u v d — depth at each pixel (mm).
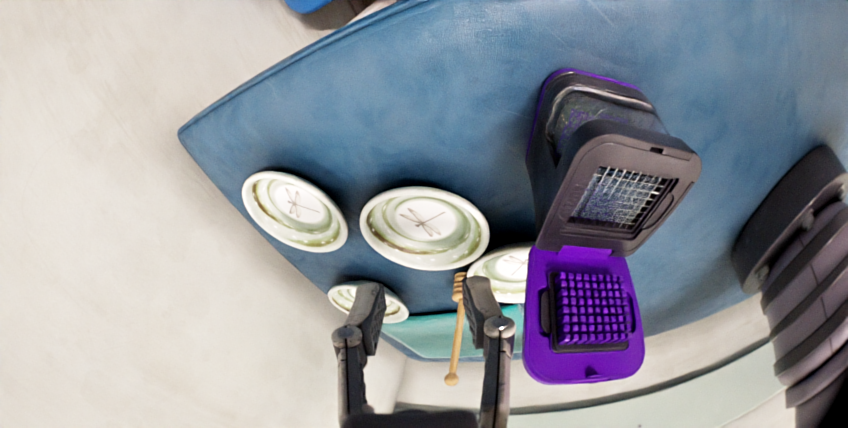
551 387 420
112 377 145
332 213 249
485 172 205
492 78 163
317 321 418
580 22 132
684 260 223
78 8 180
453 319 349
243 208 297
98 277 175
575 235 131
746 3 85
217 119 234
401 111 188
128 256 211
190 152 276
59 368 99
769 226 138
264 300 348
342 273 337
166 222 261
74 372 111
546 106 149
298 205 256
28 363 69
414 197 219
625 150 98
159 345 207
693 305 280
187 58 320
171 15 300
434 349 451
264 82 206
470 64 161
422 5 155
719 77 120
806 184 99
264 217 266
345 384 78
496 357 83
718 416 168
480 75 163
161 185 265
